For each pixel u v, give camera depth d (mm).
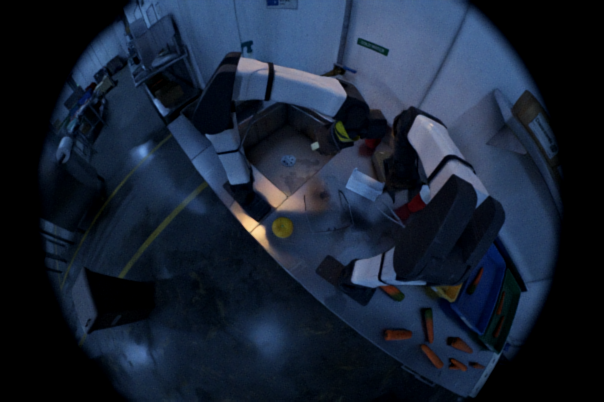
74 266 1039
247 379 926
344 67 534
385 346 407
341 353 1053
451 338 384
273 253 531
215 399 781
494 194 411
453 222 115
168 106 1846
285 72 218
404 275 153
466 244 132
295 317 1182
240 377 928
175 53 1410
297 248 539
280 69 217
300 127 965
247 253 1371
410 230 173
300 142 957
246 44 664
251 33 702
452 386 270
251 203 582
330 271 503
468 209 106
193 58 1398
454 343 354
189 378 847
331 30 468
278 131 990
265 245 540
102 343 724
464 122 381
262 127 887
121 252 1266
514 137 191
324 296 482
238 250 1377
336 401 838
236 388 871
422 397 730
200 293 1212
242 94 221
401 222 574
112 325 612
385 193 621
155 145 1849
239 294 1236
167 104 1833
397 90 507
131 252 1283
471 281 468
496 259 473
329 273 500
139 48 847
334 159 672
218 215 1489
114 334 850
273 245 541
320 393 885
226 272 1300
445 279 140
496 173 367
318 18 446
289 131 991
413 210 577
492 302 380
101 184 1607
